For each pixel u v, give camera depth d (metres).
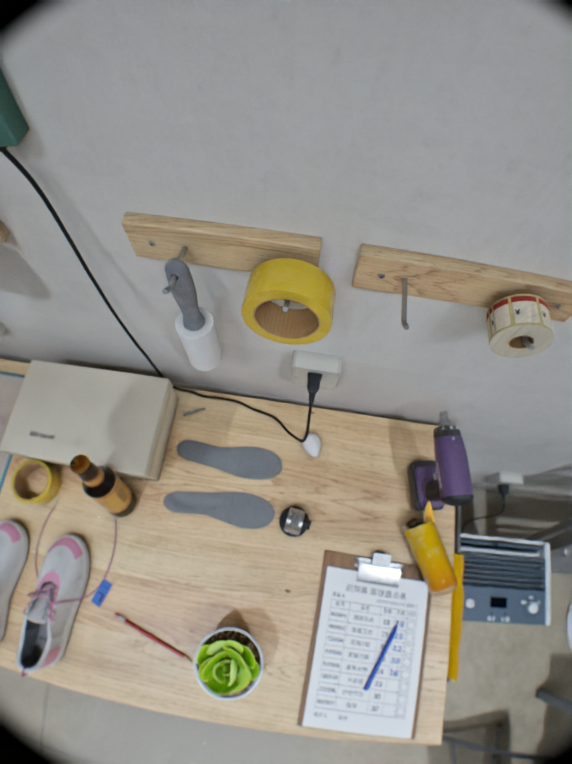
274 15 0.241
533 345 0.415
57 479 0.809
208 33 0.256
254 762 1.239
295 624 0.748
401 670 0.718
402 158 0.333
